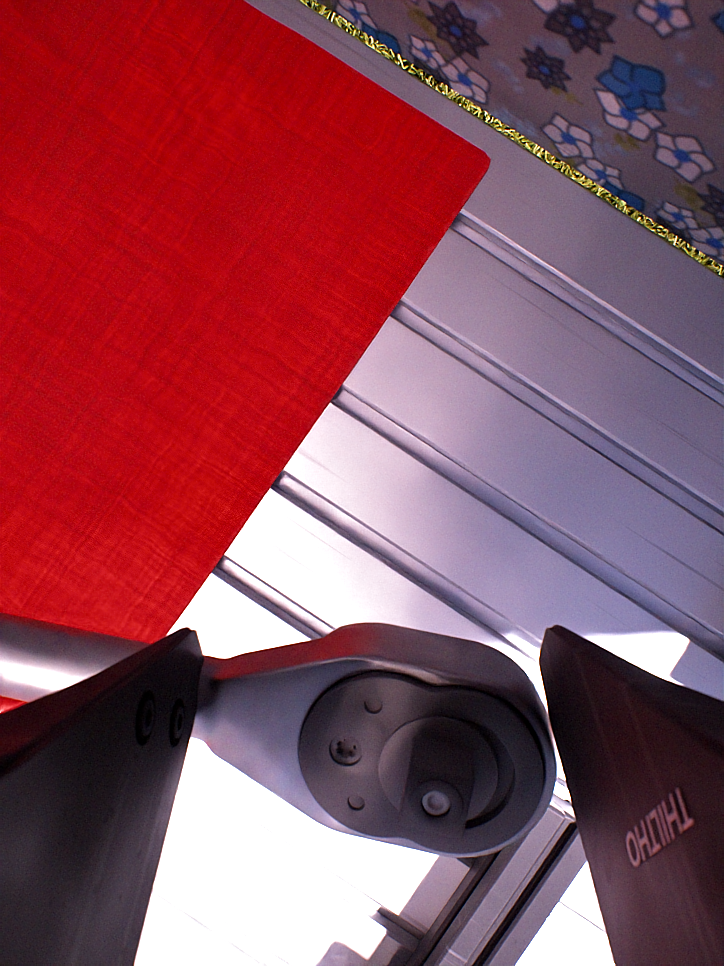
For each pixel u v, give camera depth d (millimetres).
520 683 141
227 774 357
